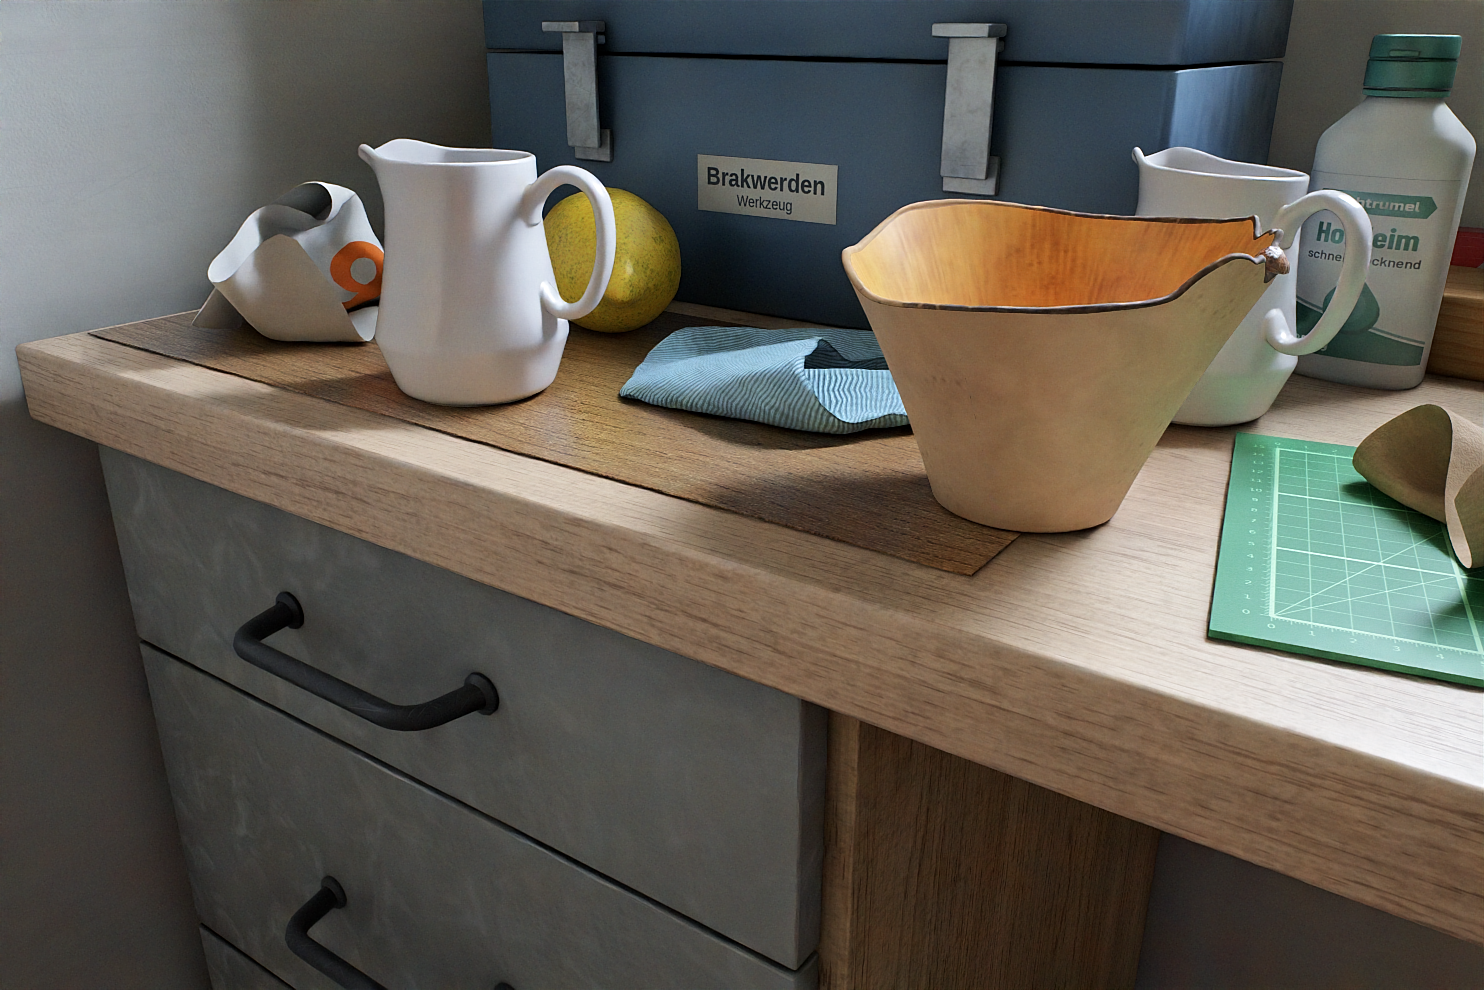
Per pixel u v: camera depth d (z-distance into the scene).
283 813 0.619
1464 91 0.690
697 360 0.508
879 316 0.356
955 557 0.358
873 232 0.407
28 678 0.658
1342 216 0.421
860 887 0.432
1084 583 0.345
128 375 0.539
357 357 0.565
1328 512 0.389
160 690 0.659
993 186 0.555
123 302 0.656
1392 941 0.873
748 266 0.653
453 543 0.432
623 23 0.651
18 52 0.585
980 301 0.426
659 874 0.454
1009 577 0.348
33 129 0.599
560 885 0.494
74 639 0.675
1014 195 0.554
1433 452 0.398
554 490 0.410
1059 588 0.341
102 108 0.624
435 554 0.440
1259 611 0.323
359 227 0.593
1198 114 0.537
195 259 0.685
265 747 0.608
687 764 0.425
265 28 0.689
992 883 0.573
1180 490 0.415
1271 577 0.343
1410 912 0.269
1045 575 0.349
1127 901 0.876
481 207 0.462
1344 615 0.321
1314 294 0.537
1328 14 0.717
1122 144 0.519
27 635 0.652
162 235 0.666
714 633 0.369
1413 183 0.499
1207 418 0.470
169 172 0.661
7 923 0.679
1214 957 0.963
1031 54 0.530
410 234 0.465
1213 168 0.495
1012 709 0.314
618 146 0.680
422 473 0.430
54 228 0.617
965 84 0.539
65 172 0.616
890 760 0.429
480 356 0.473
